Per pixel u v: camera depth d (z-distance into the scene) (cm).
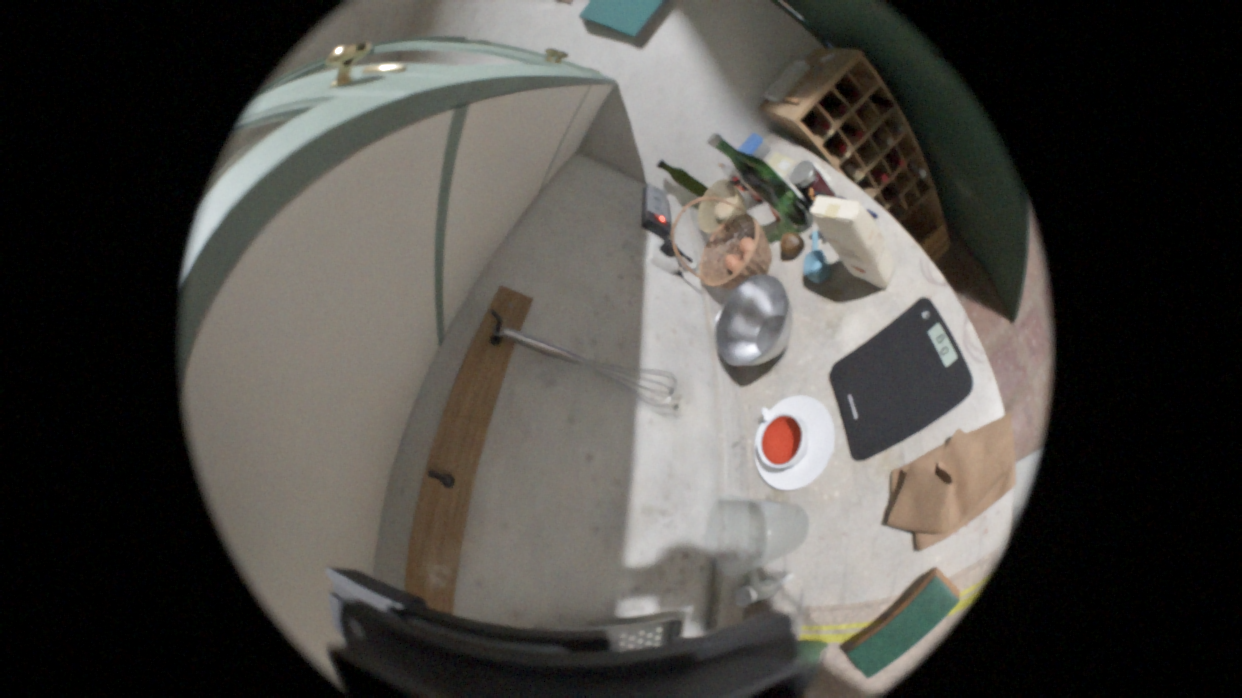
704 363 59.4
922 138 28.7
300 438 6.6
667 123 77.4
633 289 59.9
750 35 40.4
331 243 6.7
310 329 6.9
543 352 36.2
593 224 65.8
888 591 11.1
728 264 67.6
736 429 49.6
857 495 24.8
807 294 46.7
